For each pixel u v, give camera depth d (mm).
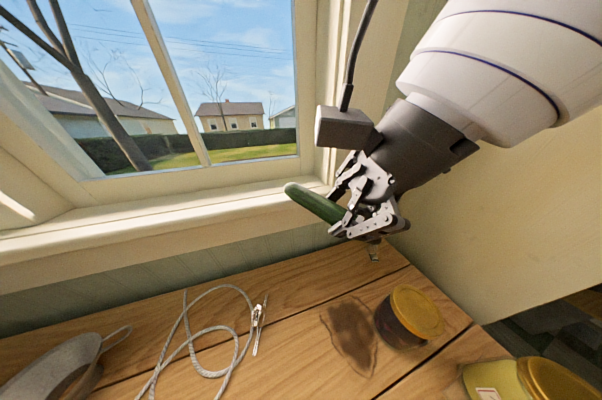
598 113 152
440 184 327
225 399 192
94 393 195
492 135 72
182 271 340
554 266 196
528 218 212
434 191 343
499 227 245
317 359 227
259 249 387
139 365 221
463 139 86
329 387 200
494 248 255
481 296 284
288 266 391
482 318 287
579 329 767
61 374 195
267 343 247
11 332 275
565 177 178
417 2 200
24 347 238
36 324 285
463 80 59
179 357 232
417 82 74
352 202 148
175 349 239
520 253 225
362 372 212
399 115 91
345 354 231
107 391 197
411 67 80
